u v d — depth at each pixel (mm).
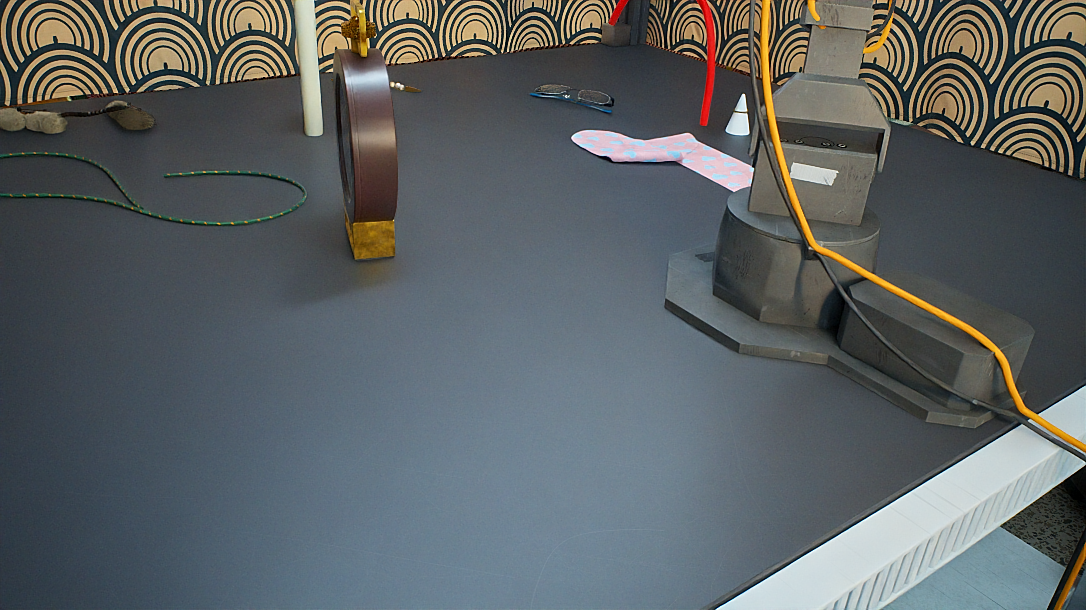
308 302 706
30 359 614
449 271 767
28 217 820
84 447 533
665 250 829
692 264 783
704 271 772
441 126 1129
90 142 1008
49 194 862
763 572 472
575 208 909
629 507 511
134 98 1167
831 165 674
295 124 1105
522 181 970
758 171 690
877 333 608
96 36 1143
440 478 525
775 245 670
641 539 489
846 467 554
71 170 930
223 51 1239
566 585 456
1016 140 1133
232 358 628
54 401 573
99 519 481
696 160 1056
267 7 1255
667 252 825
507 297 730
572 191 951
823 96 662
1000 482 554
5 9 1070
